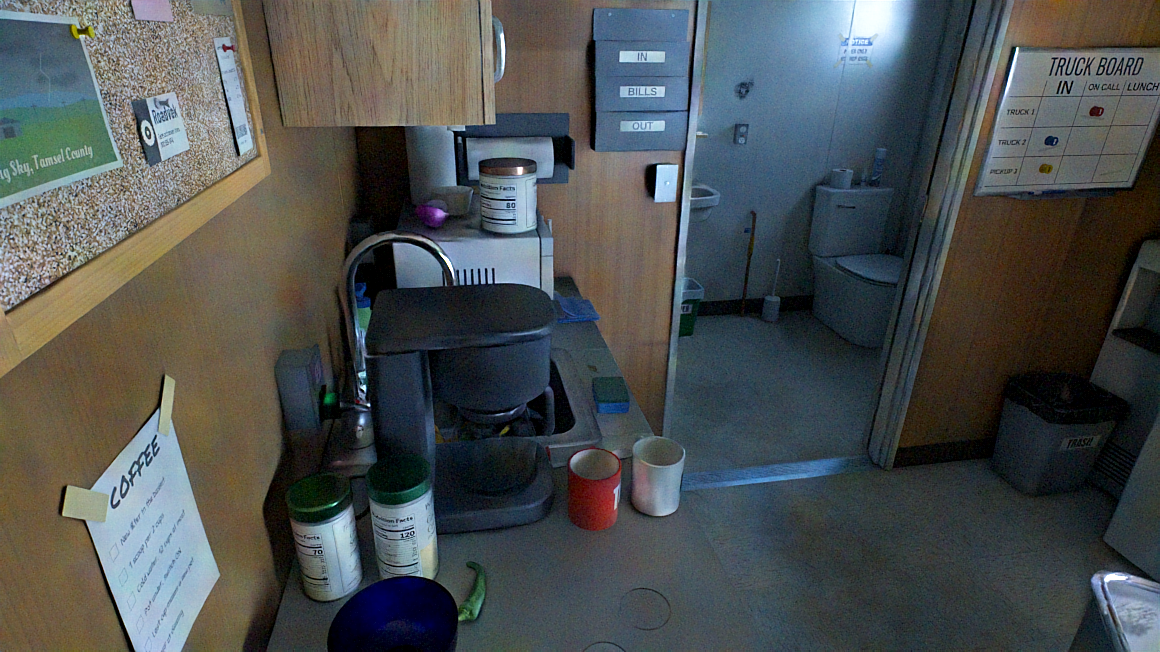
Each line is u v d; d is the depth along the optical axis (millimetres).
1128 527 2080
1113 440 2401
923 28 3528
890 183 3869
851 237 3761
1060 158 2141
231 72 732
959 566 2108
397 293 945
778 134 3619
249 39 856
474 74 1010
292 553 907
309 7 934
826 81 3548
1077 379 2484
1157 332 2340
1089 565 2122
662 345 2168
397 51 977
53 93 403
